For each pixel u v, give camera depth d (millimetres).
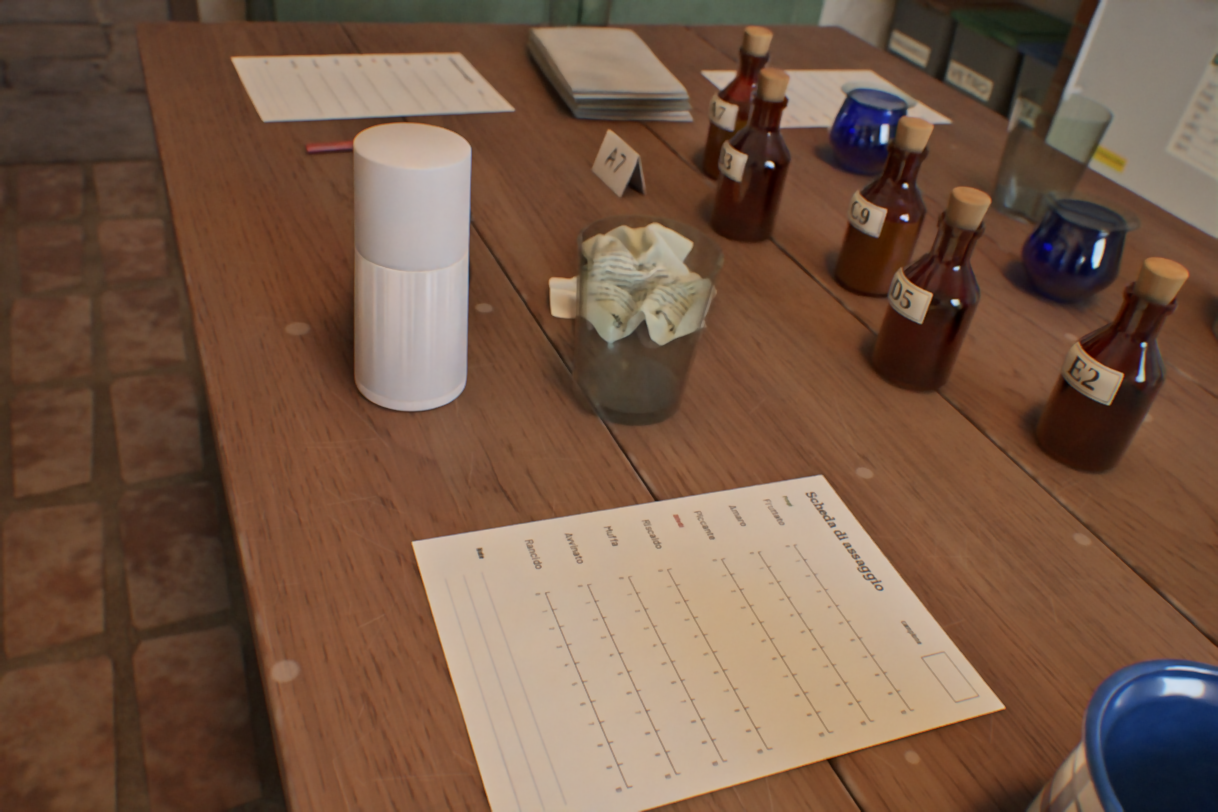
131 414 1651
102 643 1289
